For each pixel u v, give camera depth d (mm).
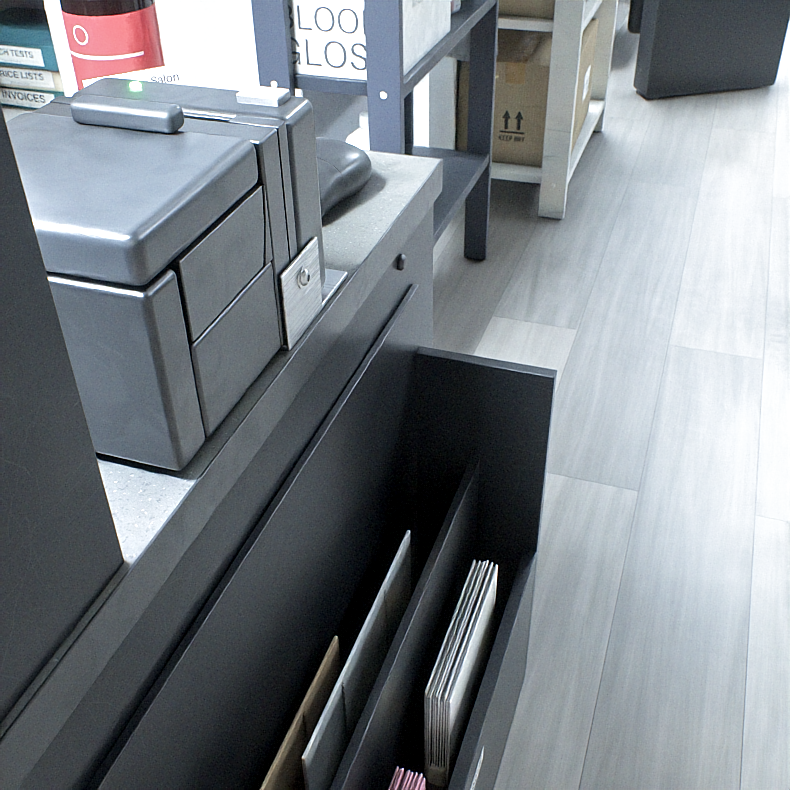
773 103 2946
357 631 782
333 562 685
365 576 774
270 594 575
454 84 2217
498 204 2400
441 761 766
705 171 2541
